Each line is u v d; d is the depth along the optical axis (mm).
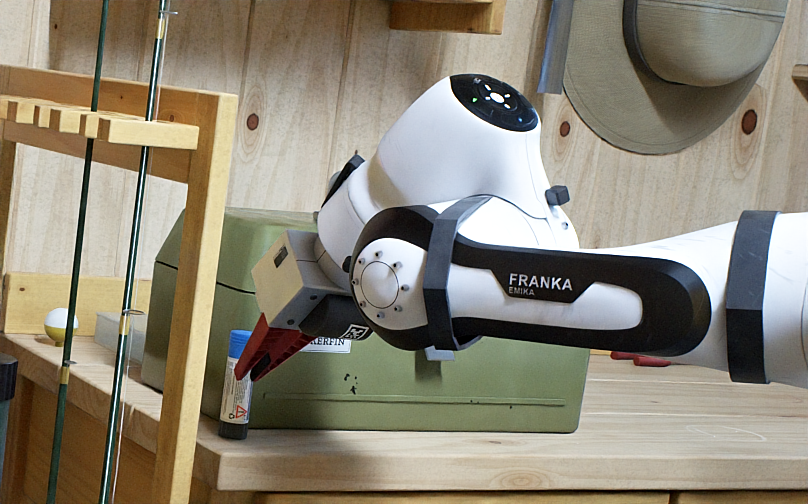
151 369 1652
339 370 1538
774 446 1715
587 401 1860
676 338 1018
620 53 2145
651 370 2142
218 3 1931
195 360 1396
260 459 1428
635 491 1621
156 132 1374
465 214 1133
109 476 1439
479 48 2083
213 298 1393
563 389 1645
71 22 1865
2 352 1885
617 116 2174
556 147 2158
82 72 1881
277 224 1518
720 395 2003
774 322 996
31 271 1903
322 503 1476
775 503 1691
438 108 1193
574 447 1598
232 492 1459
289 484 1444
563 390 1645
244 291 1614
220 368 1523
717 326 1013
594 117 2165
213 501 1453
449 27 1911
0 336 1892
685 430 1750
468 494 1539
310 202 2030
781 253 999
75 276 1517
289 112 1996
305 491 1476
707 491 1657
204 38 1933
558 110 2149
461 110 1178
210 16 1930
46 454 1822
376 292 1144
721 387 2065
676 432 1733
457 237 1115
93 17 1874
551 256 1063
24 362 1824
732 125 2264
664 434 1714
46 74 1697
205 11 1927
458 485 1516
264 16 1958
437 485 1507
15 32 1842
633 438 1675
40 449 1838
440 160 1198
